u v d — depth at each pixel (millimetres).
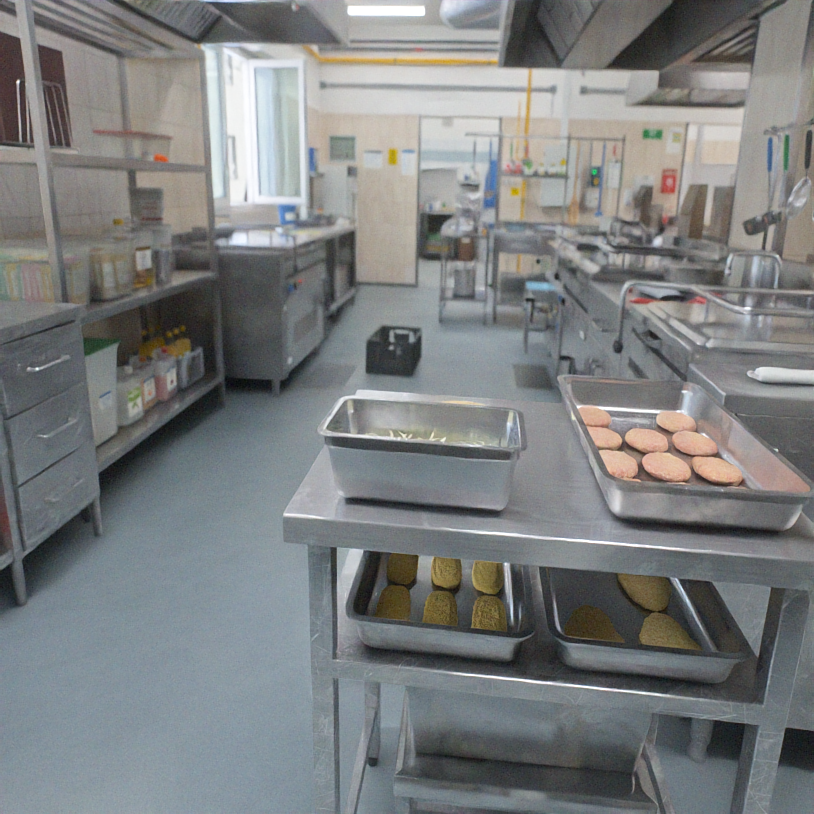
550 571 1225
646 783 1160
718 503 868
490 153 7273
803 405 1390
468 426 1022
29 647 2023
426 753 1209
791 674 902
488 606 1089
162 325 4396
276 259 4186
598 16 3605
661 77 5891
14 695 1835
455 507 918
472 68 8698
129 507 2905
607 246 3548
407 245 9404
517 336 6565
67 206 3590
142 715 1780
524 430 925
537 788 1144
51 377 2276
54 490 2320
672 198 8811
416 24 8541
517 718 1152
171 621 2165
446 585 1158
